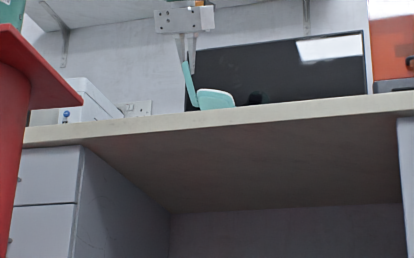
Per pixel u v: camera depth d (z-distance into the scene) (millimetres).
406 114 1211
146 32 2187
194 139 1360
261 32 2056
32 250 1332
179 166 1518
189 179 1603
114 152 1446
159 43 2155
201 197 1740
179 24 1537
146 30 2191
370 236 1718
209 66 1886
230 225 1842
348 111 1223
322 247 1744
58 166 1392
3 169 820
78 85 1709
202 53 1910
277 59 1830
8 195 826
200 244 1846
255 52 1859
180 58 1580
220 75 1864
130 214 1612
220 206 1813
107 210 1490
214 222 1859
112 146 1412
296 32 2020
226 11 2126
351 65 1757
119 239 1538
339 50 1785
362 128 1277
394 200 1706
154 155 1456
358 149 1381
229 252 1812
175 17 1540
